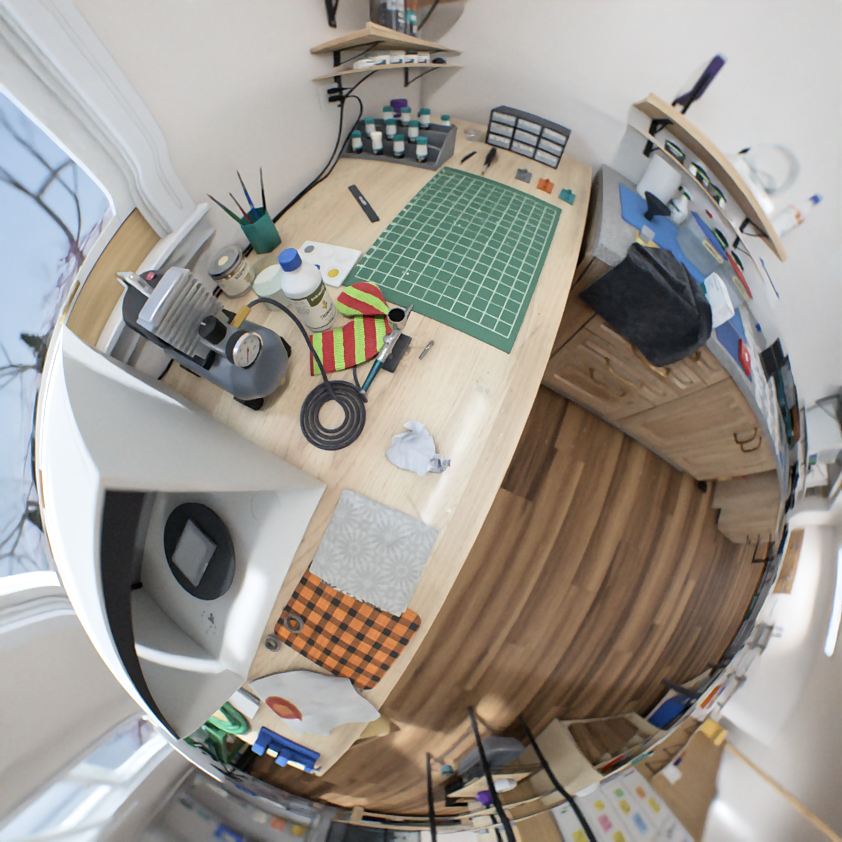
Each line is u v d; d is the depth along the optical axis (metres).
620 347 0.690
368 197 0.478
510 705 1.008
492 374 0.415
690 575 1.093
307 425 0.396
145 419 0.163
